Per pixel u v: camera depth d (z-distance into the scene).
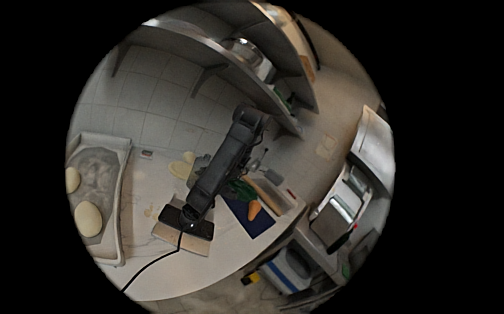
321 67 0.921
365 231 0.449
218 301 0.527
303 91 0.806
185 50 0.305
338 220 0.624
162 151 0.657
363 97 0.518
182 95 0.558
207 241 0.312
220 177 0.279
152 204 0.336
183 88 0.534
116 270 0.082
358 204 0.546
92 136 0.273
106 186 0.240
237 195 0.626
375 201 0.443
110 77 0.220
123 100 0.364
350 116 0.758
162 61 0.363
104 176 0.258
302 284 0.533
